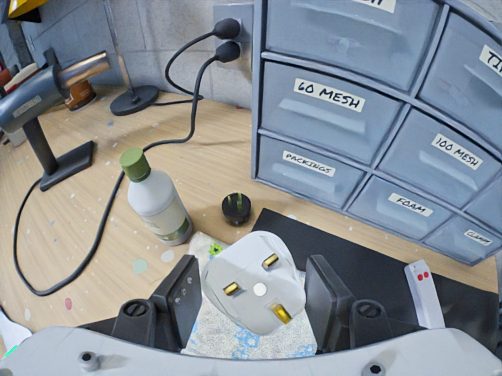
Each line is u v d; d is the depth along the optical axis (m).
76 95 0.424
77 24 0.389
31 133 0.211
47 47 0.545
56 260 0.199
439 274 0.197
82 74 0.215
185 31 0.331
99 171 0.305
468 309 0.152
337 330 0.055
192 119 0.270
